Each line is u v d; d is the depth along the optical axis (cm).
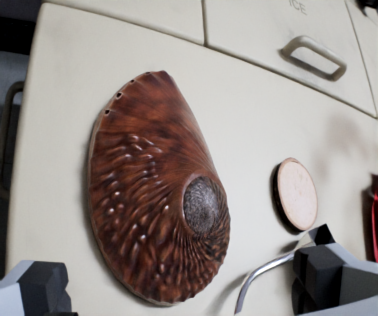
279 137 26.2
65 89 18.7
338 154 29.8
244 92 25.8
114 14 22.1
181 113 20.3
